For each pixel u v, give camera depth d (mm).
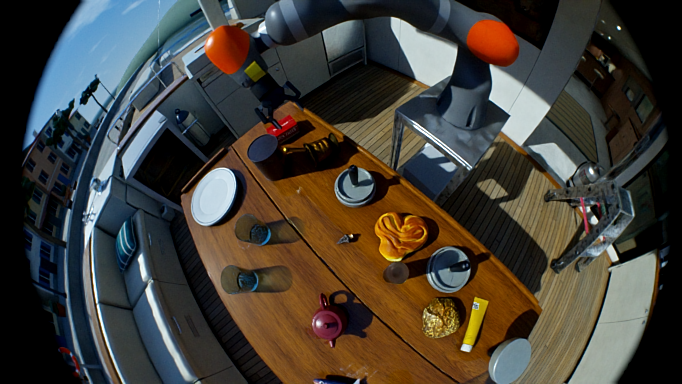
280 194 652
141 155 750
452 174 1119
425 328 418
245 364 948
